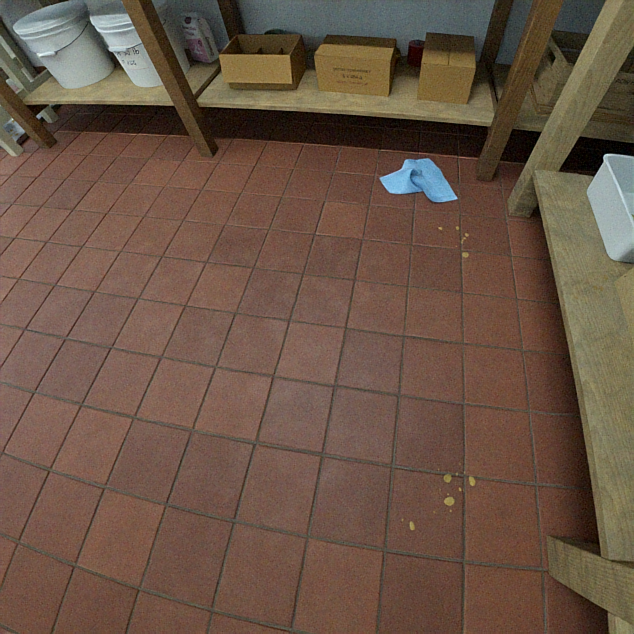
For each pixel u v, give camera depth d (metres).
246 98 1.065
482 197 1.077
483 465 0.648
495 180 1.125
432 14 1.167
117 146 1.253
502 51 1.241
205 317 0.834
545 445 0.666
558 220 0.758
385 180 1.117
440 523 0.593
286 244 0.968
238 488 0.624
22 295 0.867
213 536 0.577
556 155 0.815
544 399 0.719
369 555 0.565
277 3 1.196
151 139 1.273
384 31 1.241
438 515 0.600
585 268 0.681
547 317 0.833
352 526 0.591
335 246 0.963
